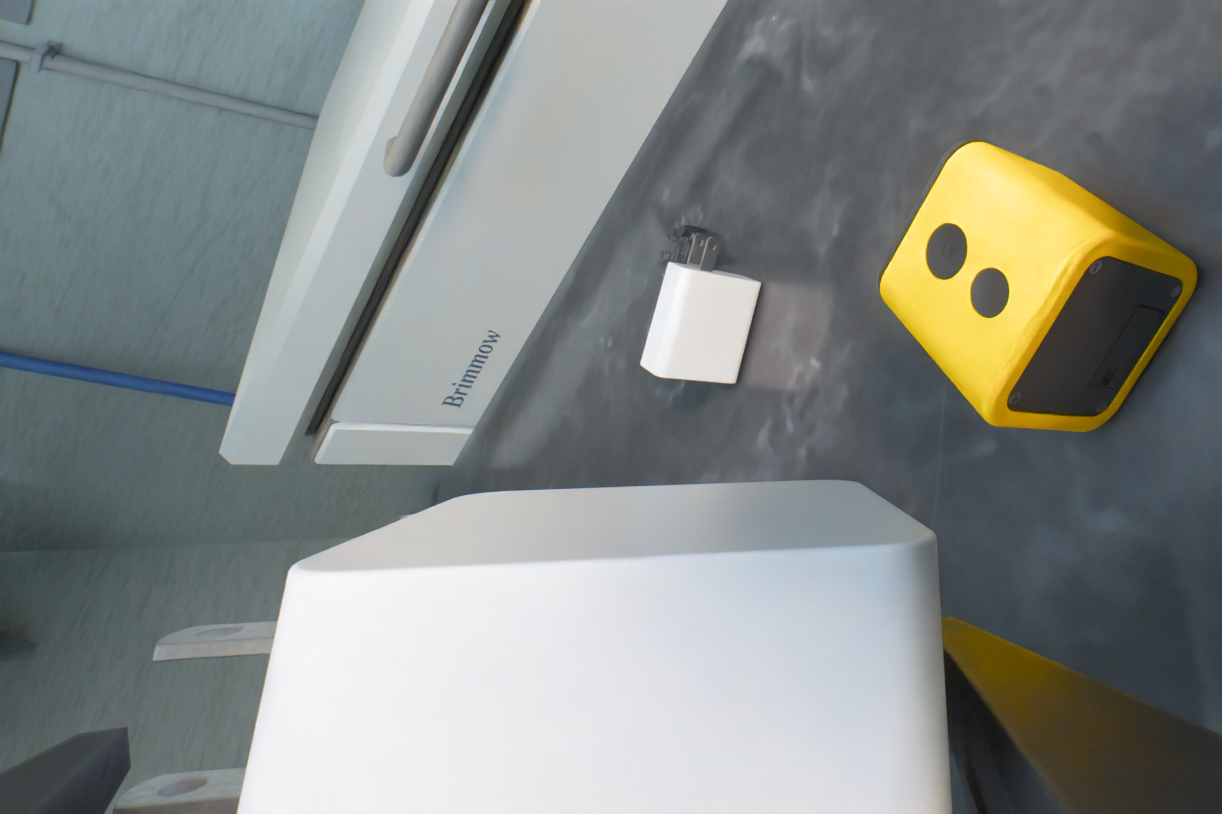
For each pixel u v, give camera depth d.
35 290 1.229
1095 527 0.198
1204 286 0.194
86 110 1.111
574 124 0.638
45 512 1.473
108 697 1.408
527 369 0.554
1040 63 0.259
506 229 0.671
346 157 0.585
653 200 0.471
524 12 0.577
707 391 0.360
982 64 0.281
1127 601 0.186
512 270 0.699
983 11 0.289
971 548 0.224
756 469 0.314
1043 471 0.214
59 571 1.510
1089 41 0.246
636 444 0.397
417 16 0.541
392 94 0.561
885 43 0.331
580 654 0.065
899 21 0.328
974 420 0.237
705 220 0.411
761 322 0.342
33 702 1.352
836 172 0.331
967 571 0.223
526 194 0.658
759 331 0.341
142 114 1.143
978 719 0.080
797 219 0.344
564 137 0.641
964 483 0.233
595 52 0.608
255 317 1.408
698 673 0.066
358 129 0.576
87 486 1.476
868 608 0.070
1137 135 0.222
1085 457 0.205
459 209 0.641
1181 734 0.074
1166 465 0.188
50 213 1.172
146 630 1.510
